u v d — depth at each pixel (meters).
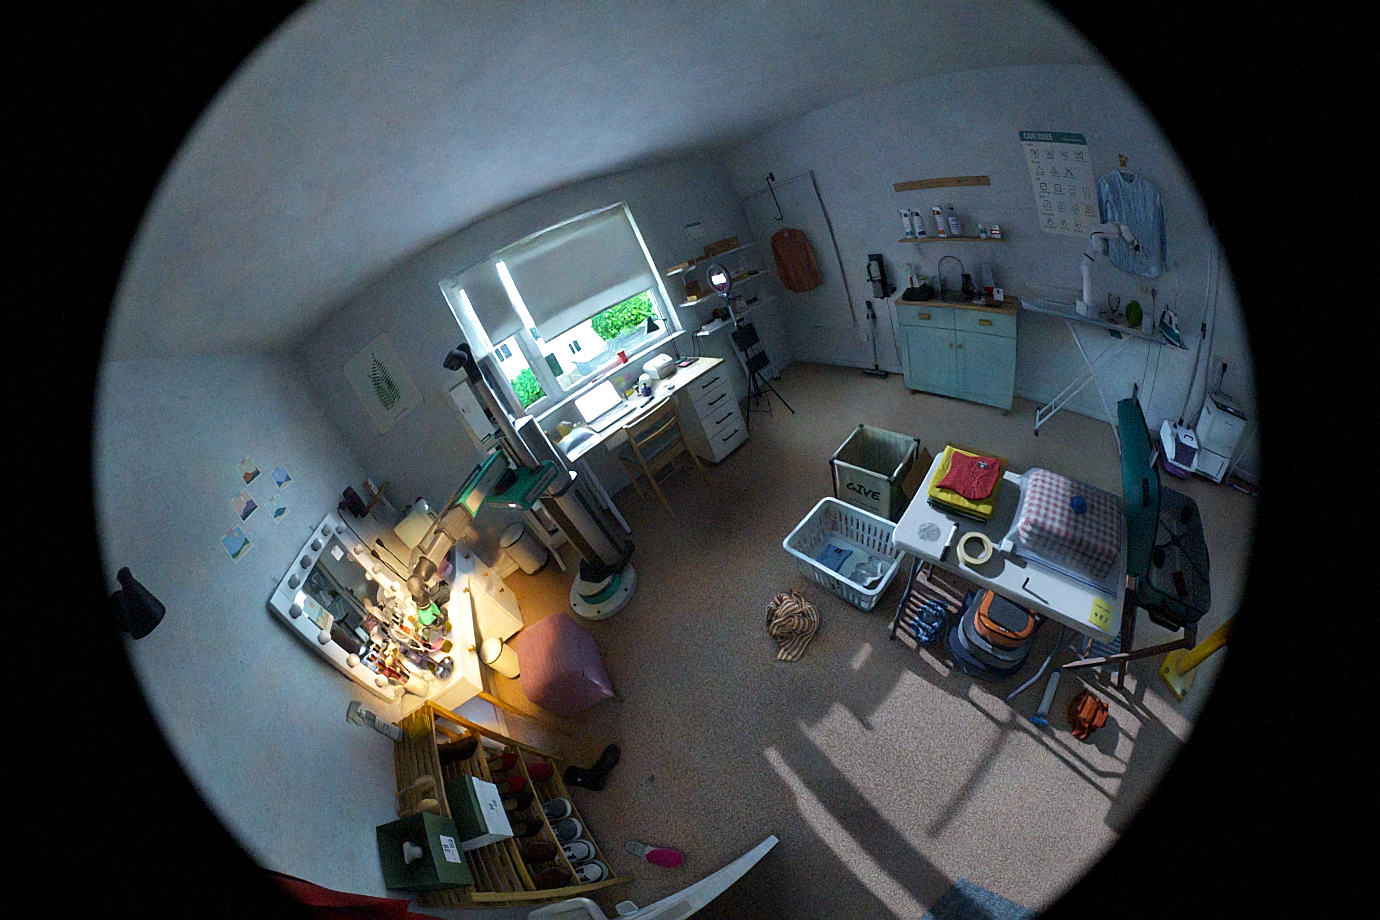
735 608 1.600
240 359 0.588
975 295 1.570
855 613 1.294
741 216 2.860
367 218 0.795
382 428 1.752
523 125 0.894
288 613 0.499
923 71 0.662
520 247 1.986
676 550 2.106
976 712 0.648
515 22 0.274
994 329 1.406
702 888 0.221
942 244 1.622
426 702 0.730
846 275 2.517
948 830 0.329
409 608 1.231
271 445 0.777
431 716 0.689
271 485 0.706
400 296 1.596
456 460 2.125
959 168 1.102
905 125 1.155
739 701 1.184
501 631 1.770
